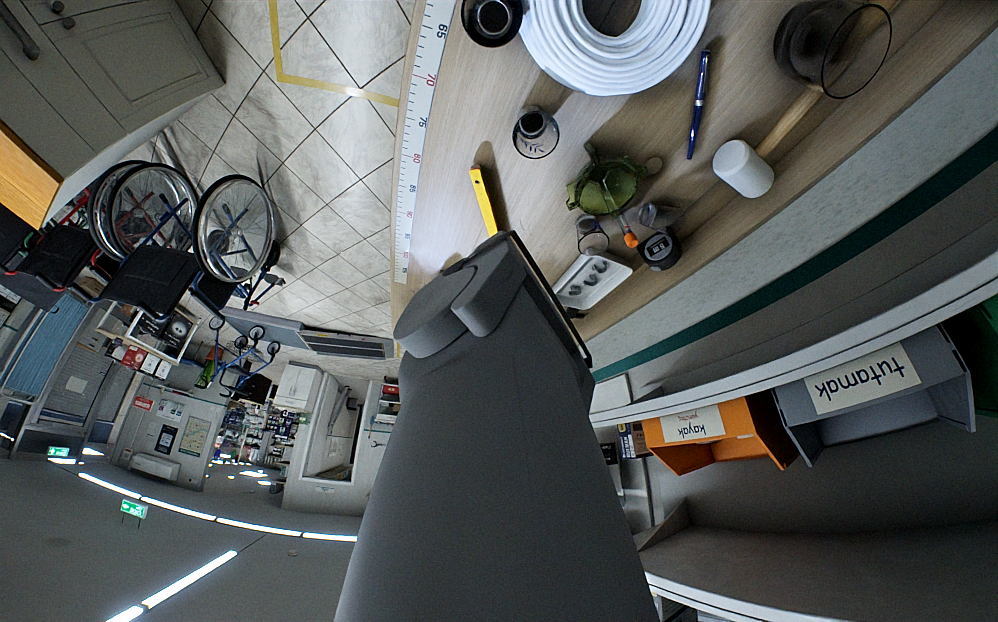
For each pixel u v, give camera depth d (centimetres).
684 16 11.3
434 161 29.1
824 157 18.1
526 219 38.0
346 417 665.2
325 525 265.2
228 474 373.2
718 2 11.7
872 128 12.0
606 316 57.9
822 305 20.0
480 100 22.8
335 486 338.6
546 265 47.9
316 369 381.8
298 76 63.2
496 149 28.1
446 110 23.6
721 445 27.6
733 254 32.4
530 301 8.6
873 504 9.9
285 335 248.6
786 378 13.4
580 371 10.9
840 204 17.7
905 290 11.0
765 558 14.0
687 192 31.8
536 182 32.2
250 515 223.3
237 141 77.9
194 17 32.2
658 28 12.6
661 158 27.6
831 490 14.1
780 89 16.5
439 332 7.3
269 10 41.1
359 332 265.3
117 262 62.4
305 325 249.5
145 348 148.3
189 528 134.8
